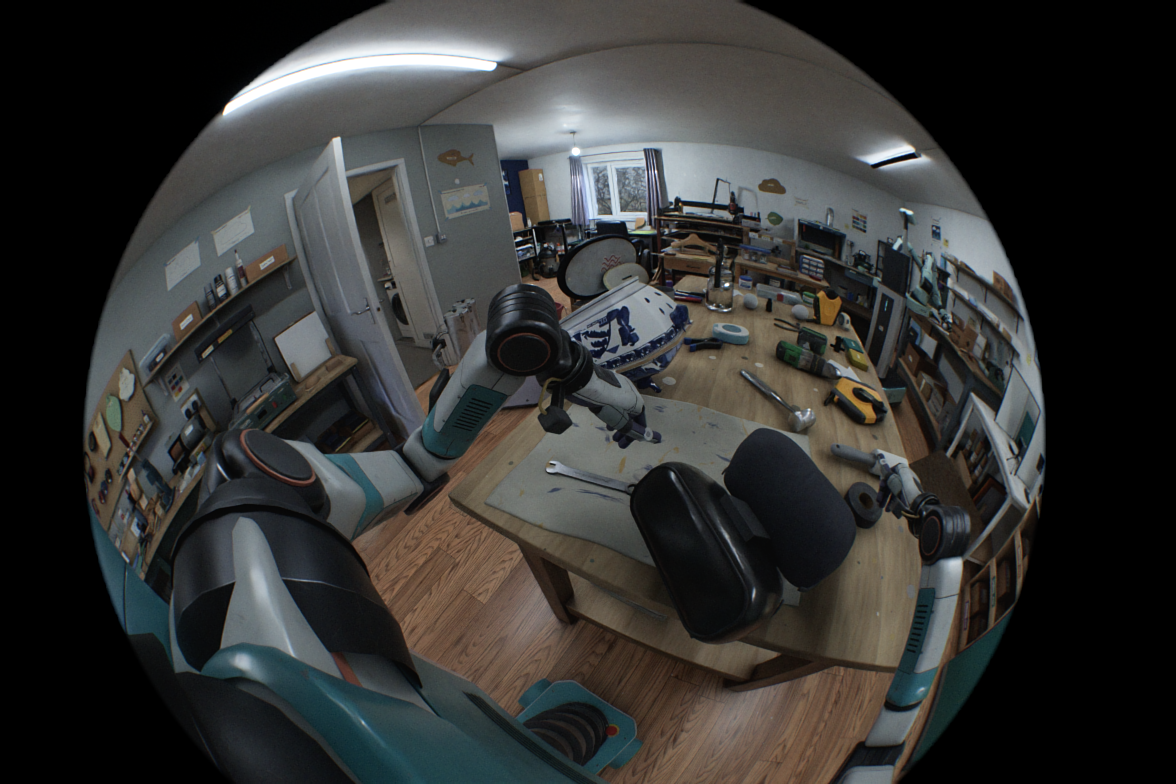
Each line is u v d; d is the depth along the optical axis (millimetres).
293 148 688
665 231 4174
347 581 92
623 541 450
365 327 1410
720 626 236
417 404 1659
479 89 1024
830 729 466
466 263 2547
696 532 296
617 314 542
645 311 530
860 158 961
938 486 680
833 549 243
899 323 1225
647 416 648
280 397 1173
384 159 1393
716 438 577
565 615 1025
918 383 1549
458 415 352
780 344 735
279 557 71
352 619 78
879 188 1459
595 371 356
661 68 771
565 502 517
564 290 2445
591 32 411
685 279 1398
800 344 754
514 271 3083
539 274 5207
